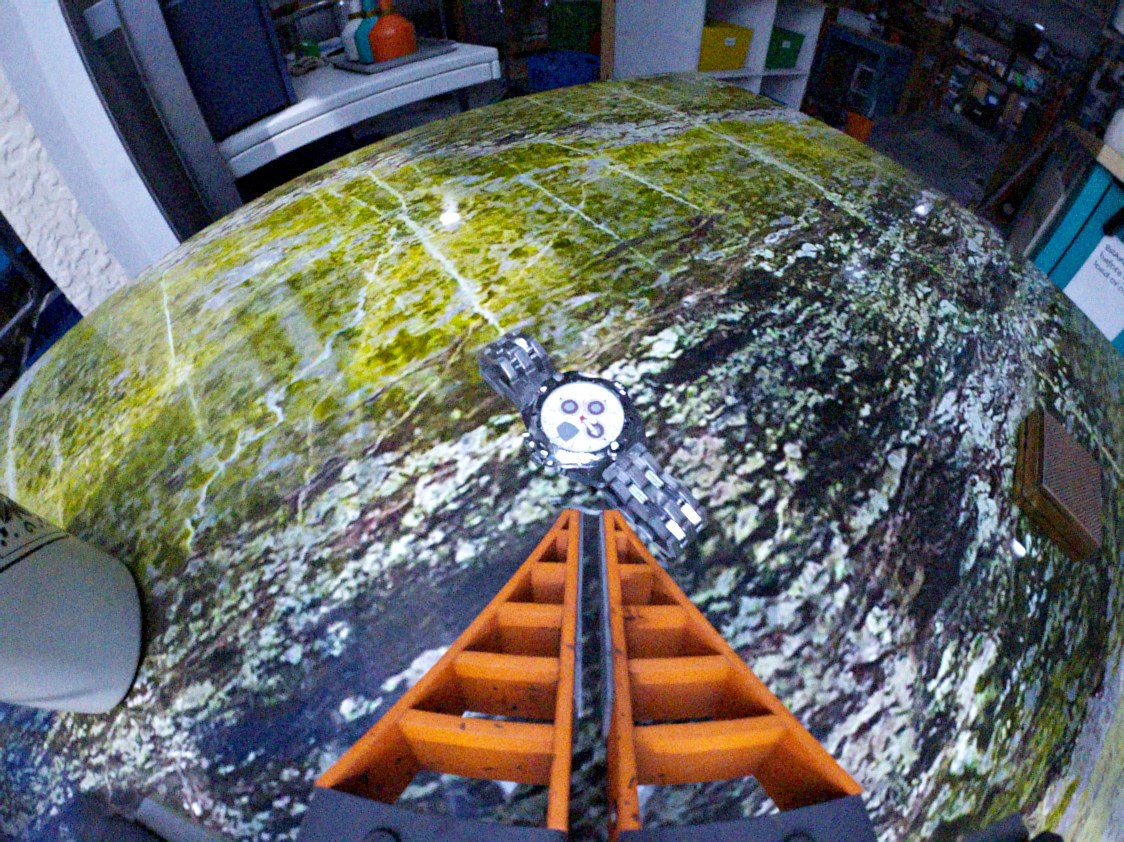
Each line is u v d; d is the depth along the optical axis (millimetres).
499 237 281
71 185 275
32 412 217
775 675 139
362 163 371
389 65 601
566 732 51
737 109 451
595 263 263
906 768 109
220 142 499
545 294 248
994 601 141
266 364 227
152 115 449
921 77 2709
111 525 169
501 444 196
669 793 118
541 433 172
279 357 229
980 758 102
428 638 151
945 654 133
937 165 2277
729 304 243
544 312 240
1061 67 2162
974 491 173
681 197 311
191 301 269
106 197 324
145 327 258
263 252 294
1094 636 115
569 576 86
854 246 285
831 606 152
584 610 157
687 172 336
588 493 183
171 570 159
